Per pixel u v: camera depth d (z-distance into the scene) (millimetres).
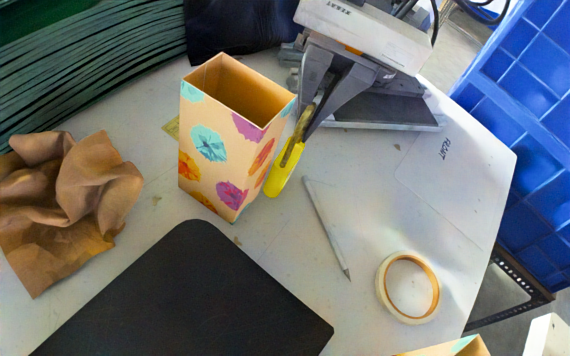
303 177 424
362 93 509
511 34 534
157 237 335
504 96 599
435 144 553
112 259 307
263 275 307
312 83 284
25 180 274
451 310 381
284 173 361
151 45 431
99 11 315
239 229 368
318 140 478
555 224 669
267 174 420
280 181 374
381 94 524
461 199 496
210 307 277
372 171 474
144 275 275
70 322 232
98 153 295
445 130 587
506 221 759
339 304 350
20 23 266
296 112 488
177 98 449
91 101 395
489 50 569
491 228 483
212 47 499
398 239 420
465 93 664
